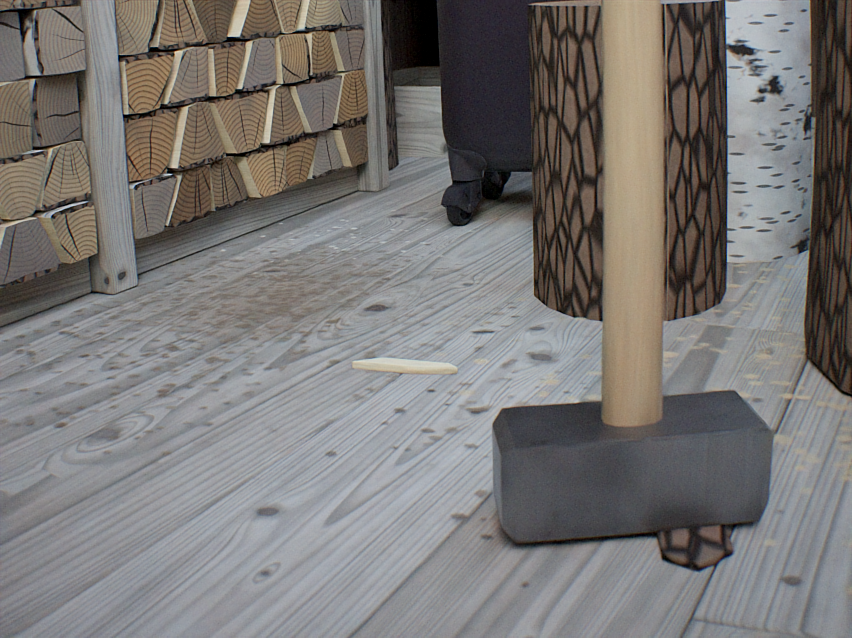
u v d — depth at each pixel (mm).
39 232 1105
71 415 862
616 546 620
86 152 1188
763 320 1004
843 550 585
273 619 564
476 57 1401
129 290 1227
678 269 1019
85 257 1171
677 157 1001
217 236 1420
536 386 883
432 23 2647
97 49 1167
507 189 1689
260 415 852
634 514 620
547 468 614
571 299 1053
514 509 619
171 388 918
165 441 807
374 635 545
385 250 1355
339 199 1680
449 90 1433
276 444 796
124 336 1062
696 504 620
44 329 1092
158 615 569
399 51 2507
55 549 643
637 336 620
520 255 1296
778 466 702
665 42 983
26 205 1094
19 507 700
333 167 1619
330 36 1606
